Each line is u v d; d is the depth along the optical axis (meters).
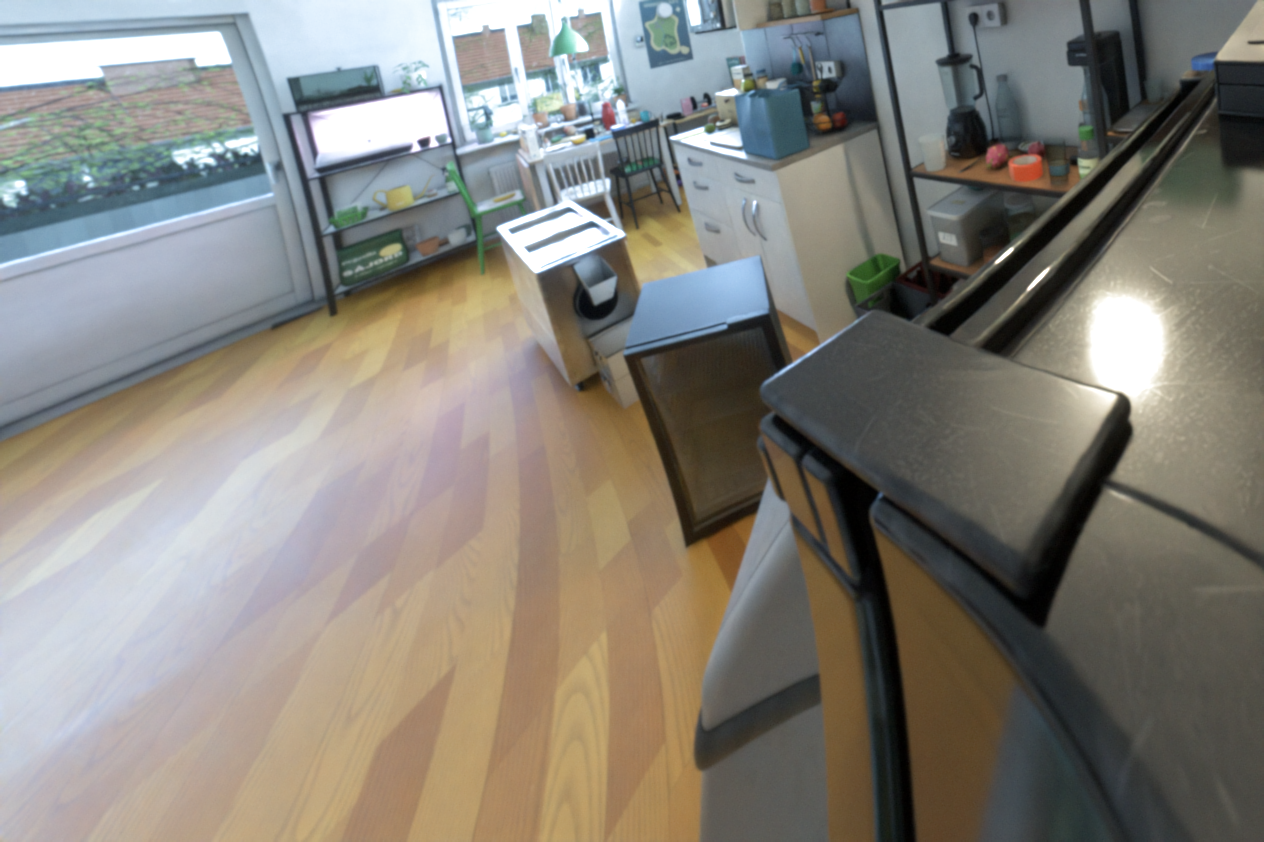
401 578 1.344
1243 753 0.061
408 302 2.789
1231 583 0.072
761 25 2.664
